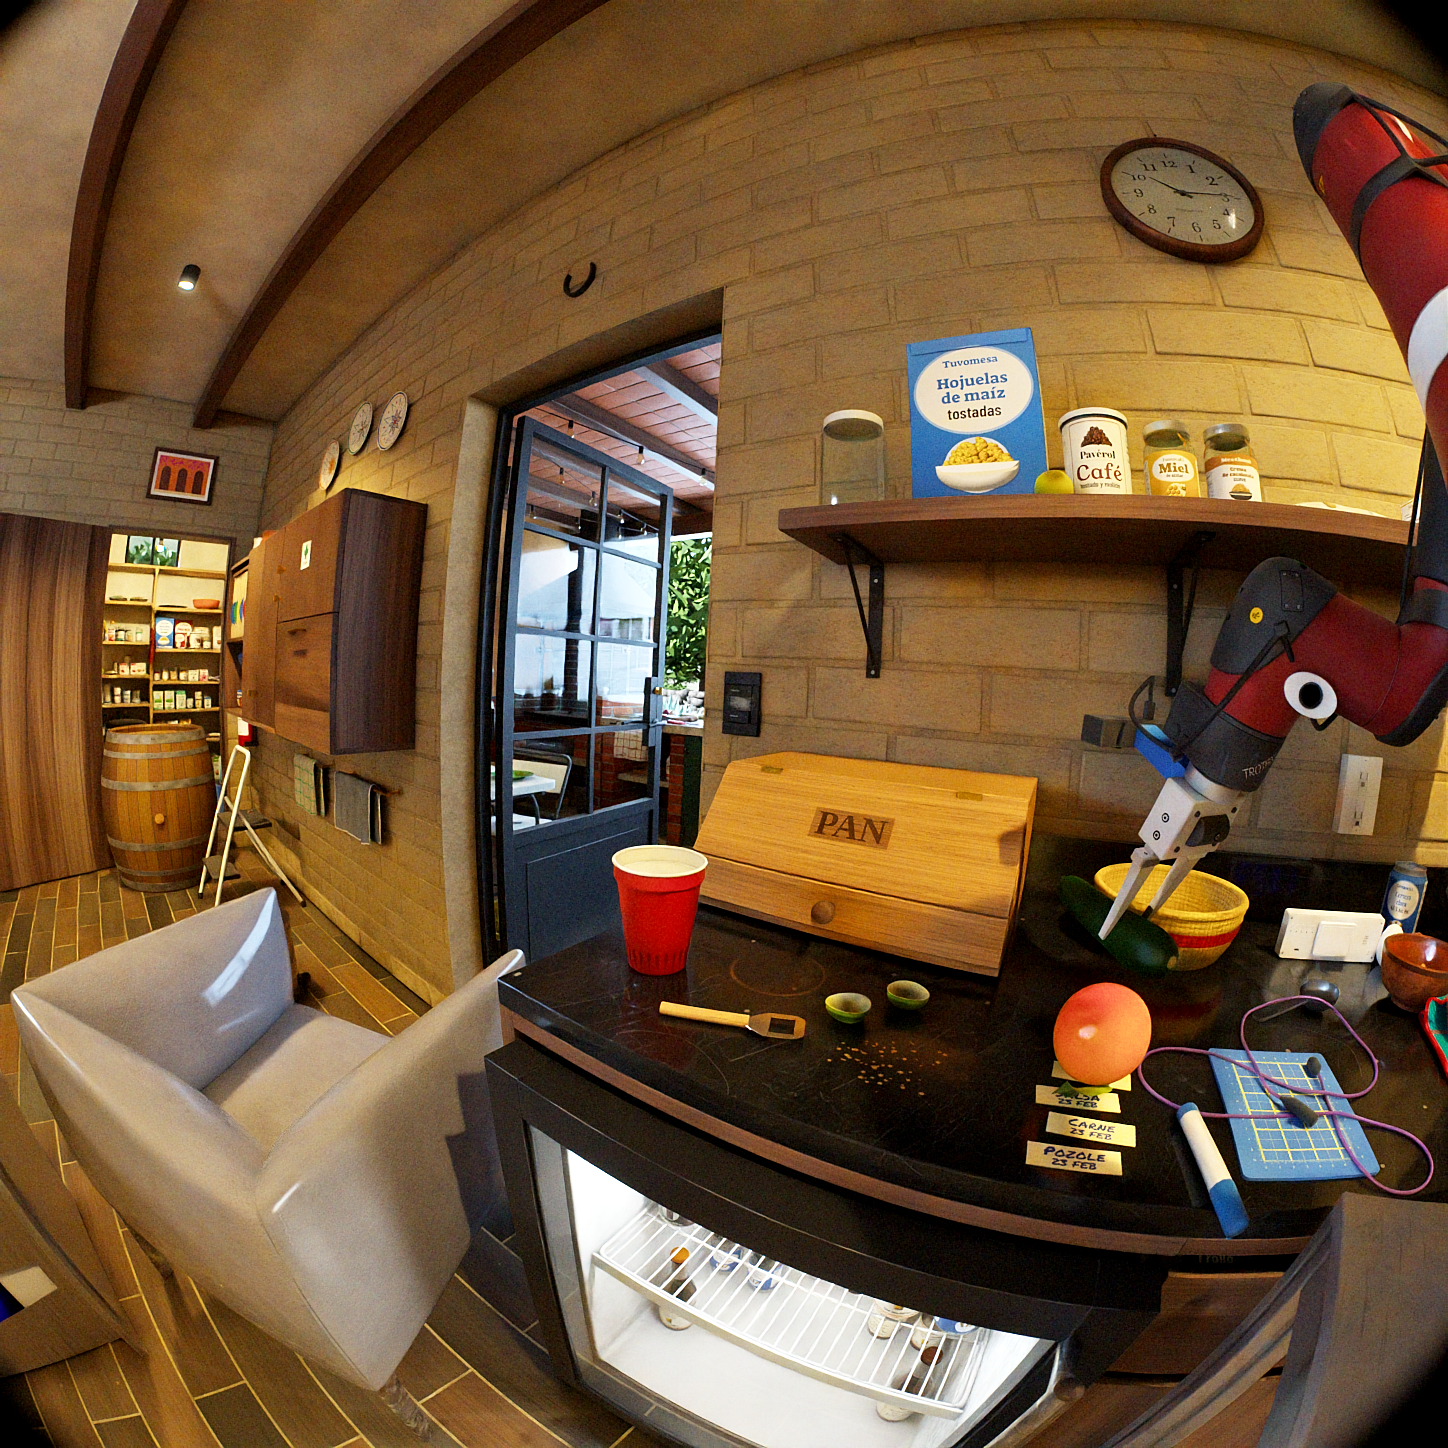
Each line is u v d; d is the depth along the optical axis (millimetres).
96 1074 351
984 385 666
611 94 1014
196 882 2316
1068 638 759
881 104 810
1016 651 804
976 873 558
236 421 2693
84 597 1992
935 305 825
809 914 644
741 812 740
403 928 1857
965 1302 224
